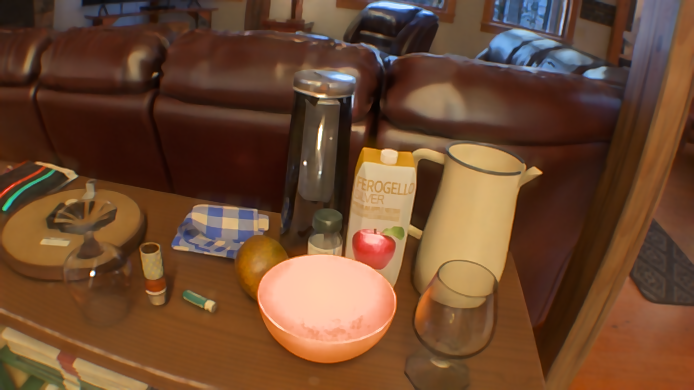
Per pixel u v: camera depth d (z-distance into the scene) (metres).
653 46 0.779
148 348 0.470
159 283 0.520
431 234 0.590
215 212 0.721
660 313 1.806
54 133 0.997
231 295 0.578
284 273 0.540
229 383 0.446
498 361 0.515
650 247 2.395
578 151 0.948
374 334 0.443
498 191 0.527
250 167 0.957
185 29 4.683
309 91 0.561
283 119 0.867
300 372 0.475
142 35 0.906
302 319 0.541
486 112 0.824
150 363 0.450
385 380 0.477
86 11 4.034
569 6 4.650
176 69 0.856
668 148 0.790
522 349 0.537
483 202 0.534
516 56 2.580
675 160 4.392
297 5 4.752
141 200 0.773
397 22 4.279
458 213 0.551
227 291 0.585
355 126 0.859
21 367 0.617
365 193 0.550
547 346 1.153
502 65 0.910
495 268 0.576
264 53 0.843
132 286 0.562
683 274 2.132
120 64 0.871
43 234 0.588
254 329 0.527
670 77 0.728
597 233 0.987
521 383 0.483
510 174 0.517
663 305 1.866
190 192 1.059
